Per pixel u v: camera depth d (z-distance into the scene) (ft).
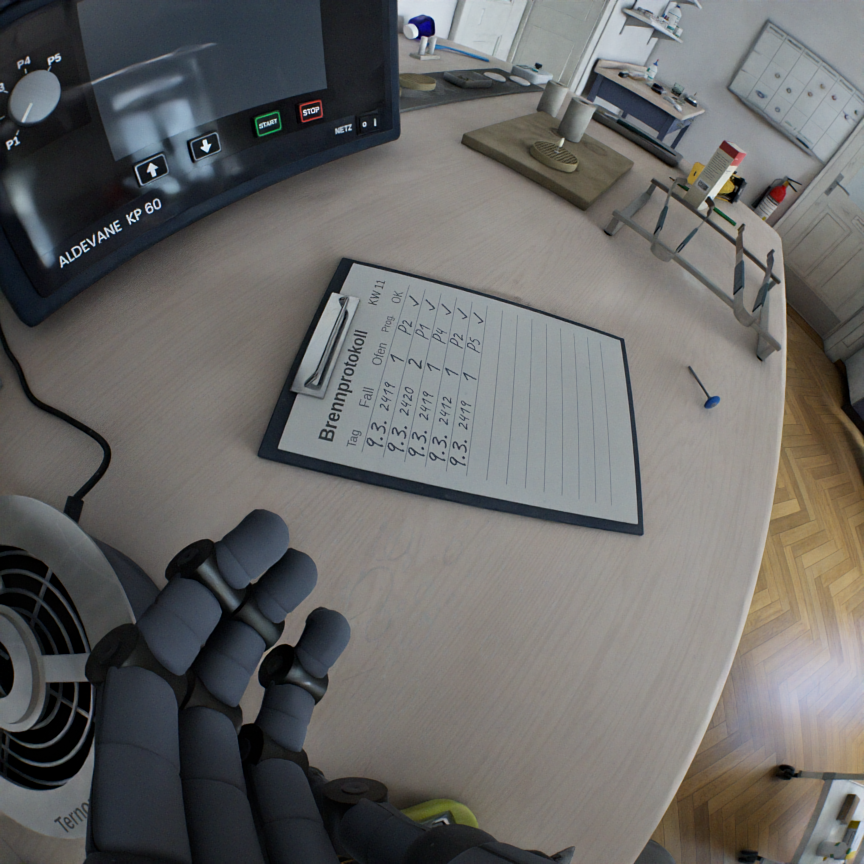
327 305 0.811
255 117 0.746
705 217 1.489
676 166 2.050
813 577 4.744
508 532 0.704
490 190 1.233
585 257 1.174
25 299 0.534
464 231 1.080
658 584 0.724
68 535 0.347
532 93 2.025
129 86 0.476
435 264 0.981
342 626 0.286
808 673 3.946
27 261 0.496
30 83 0.285
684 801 2.914
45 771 0.268
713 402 0.960
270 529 0.237
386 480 0.682
